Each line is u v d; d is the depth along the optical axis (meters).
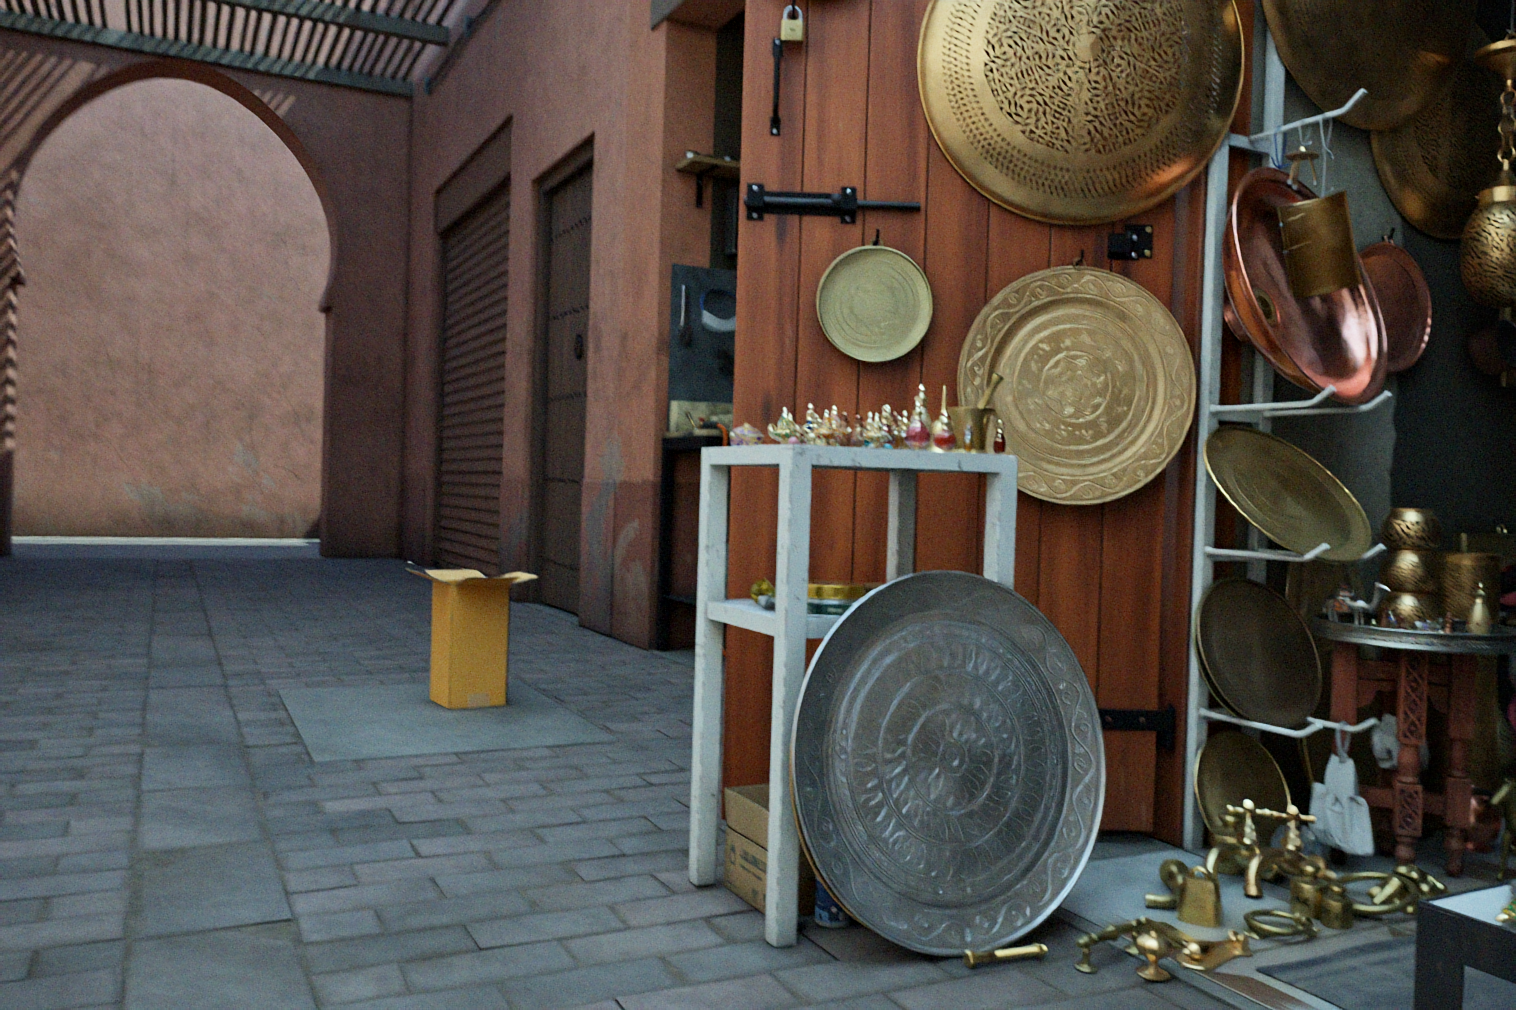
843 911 1.667
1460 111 2.396
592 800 2.307
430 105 8.389
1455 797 1.977
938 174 2.098
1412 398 2.354
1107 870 1.970
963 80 2.042
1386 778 2.075
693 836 1.837
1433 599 2.288
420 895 1.754
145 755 2.555
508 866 1.903
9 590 5.840
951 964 1.556
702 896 1.784
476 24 7.088
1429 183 2.319
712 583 1.820
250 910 1.668
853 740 1.580
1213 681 1.997
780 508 1.601
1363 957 1.611
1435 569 2.040
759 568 2.105
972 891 1.621
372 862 1.903
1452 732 1.978
